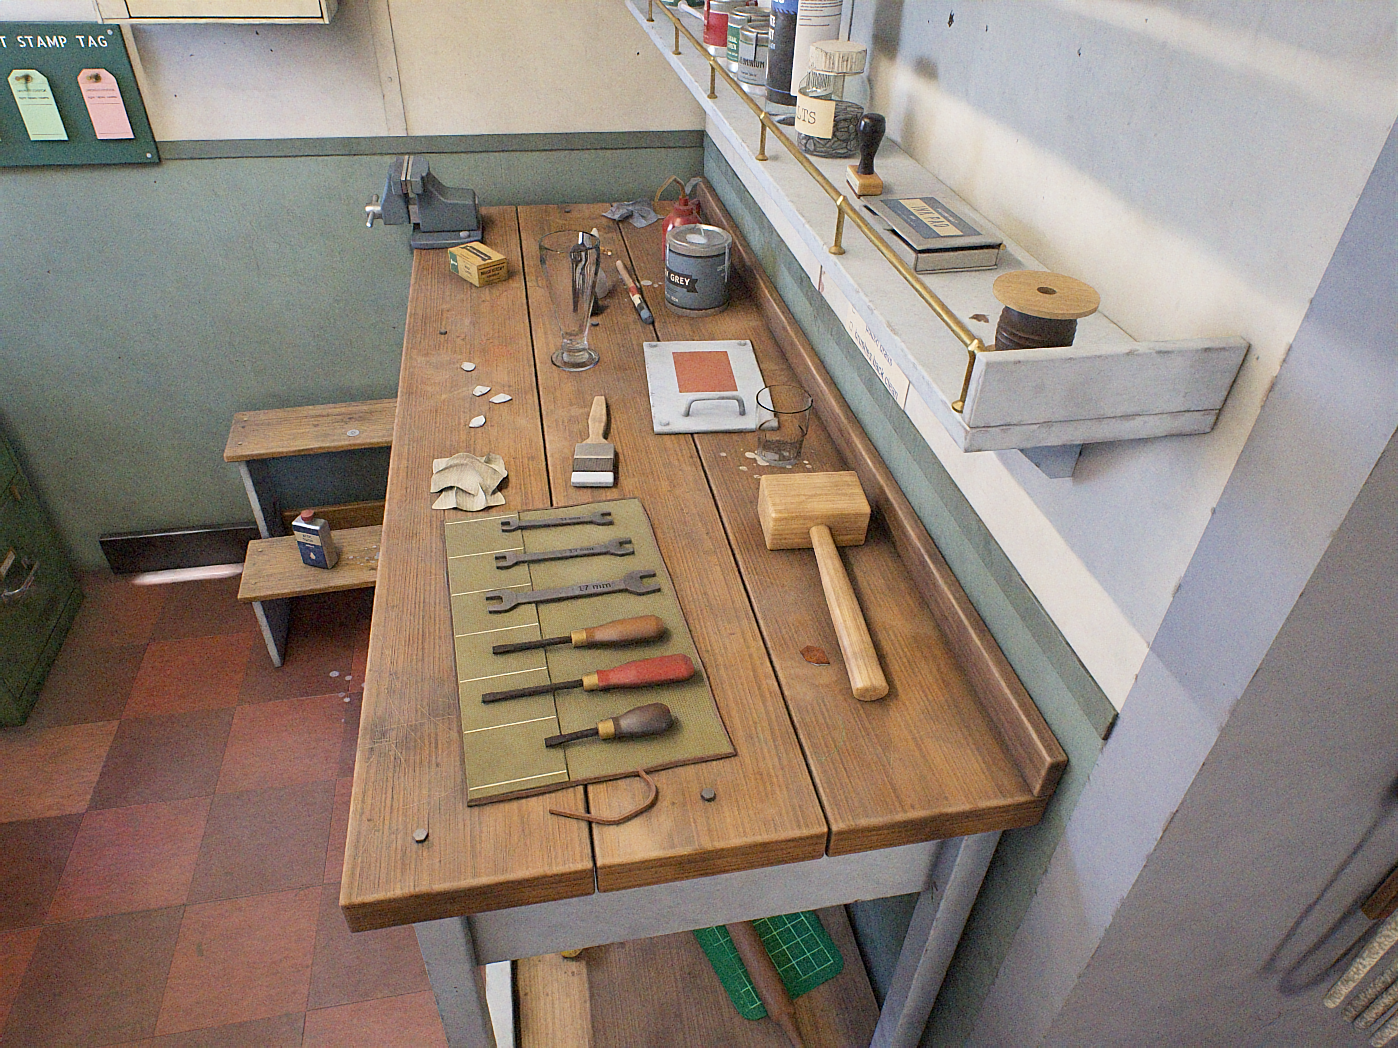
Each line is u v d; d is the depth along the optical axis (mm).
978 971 1003
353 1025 1482
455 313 1531
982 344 538
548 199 1975
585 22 1785
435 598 988
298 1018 1488
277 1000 1509
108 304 1934
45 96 1673
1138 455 661
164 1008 1493
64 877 1666
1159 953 804
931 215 766
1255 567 563
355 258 1973
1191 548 616
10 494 1959
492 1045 990
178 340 2007
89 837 1730
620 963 1350
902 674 922
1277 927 819
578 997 1309
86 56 1654
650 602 988
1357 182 472
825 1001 1316
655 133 1931
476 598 978
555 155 1923
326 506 2272
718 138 1839
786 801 801
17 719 1916
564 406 1309
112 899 1636
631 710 847
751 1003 1308
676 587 1015
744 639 955
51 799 1792
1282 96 512
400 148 1855
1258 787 659
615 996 1312
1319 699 604
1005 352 529
